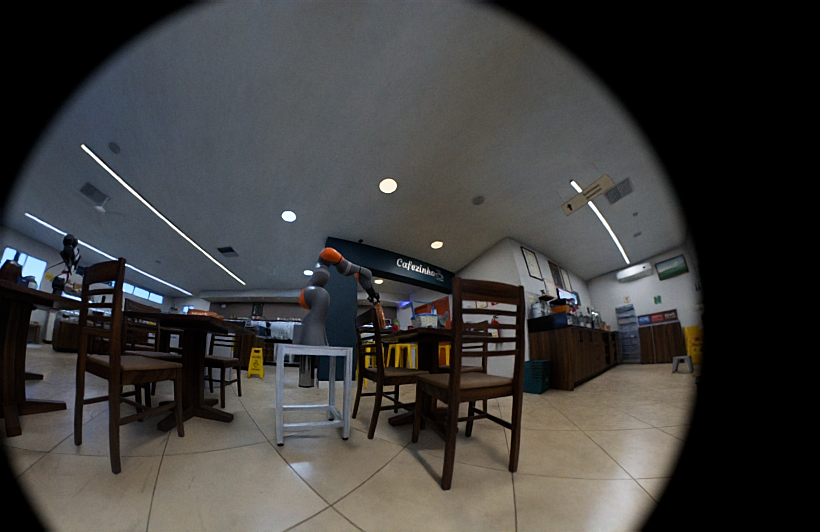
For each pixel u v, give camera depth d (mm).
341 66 440
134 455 335
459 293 559
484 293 537
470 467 535
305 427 873
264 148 1155
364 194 1886
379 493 480
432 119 790
